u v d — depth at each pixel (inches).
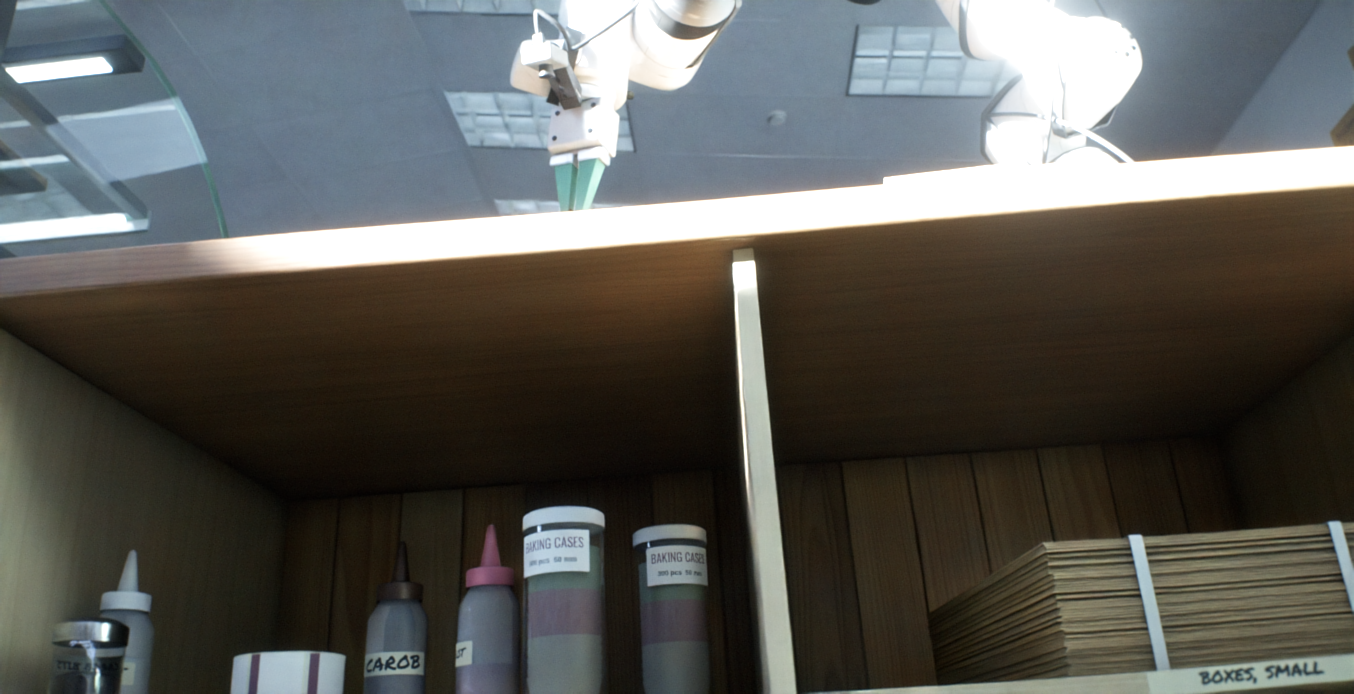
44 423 38.47
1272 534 31.67
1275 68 201.33
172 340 38.26
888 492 57.37
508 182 267.66
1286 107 198.64
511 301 36.64
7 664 35.27
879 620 54.78
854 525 56.80
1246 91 209.92
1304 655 30.33
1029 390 48.65
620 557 57.07
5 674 35.13
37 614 37.11
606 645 55.32
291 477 55.49
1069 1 190.94
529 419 48.82
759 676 43.58
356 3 204.62
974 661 39.38
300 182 255.00
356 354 40.39
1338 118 181.88
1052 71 49.21
